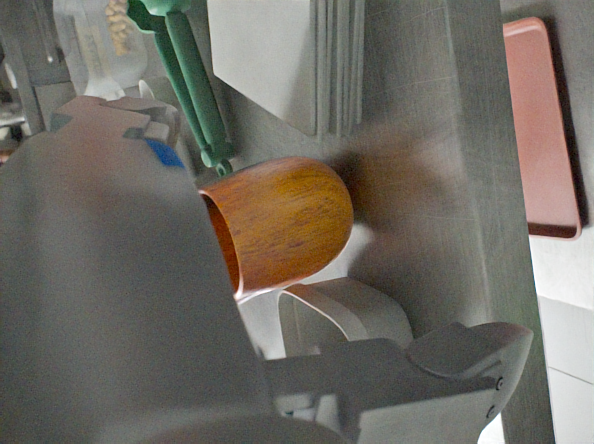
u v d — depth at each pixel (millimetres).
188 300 78
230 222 260
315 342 350
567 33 857
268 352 496
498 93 249
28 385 62
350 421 97
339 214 293
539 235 974
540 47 898
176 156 114
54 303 68
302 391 94
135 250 79
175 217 90
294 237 274
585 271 941
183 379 68
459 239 252
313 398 95
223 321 80
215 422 57
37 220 77
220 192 270
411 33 243
